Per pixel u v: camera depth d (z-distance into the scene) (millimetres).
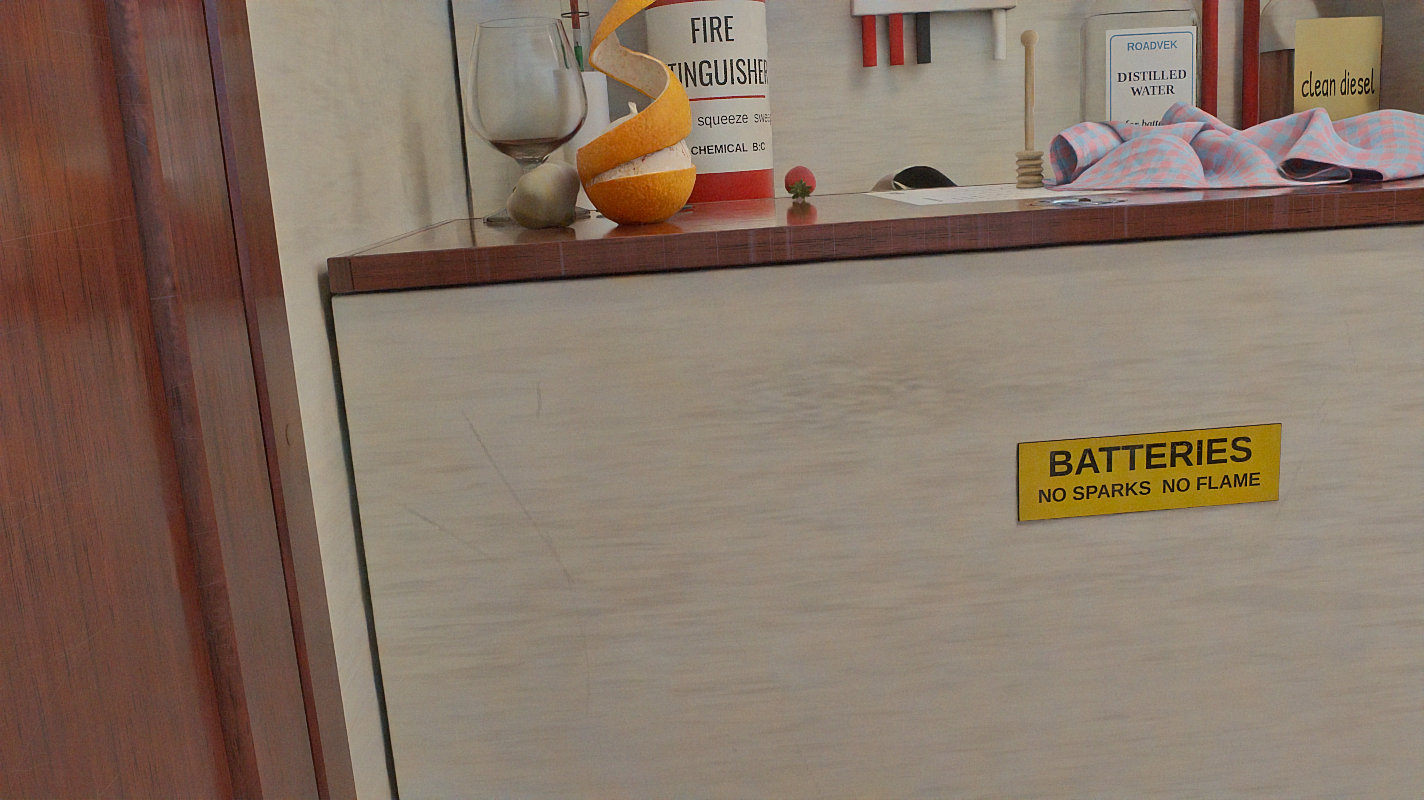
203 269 431
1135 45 996
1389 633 678
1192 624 670
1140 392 639
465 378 620
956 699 672
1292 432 649
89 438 355
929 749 678
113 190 382
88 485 352
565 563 644
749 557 648
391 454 626
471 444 627
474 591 644
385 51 795
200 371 422
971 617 662
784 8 1067
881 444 638
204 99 443
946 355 630
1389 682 684
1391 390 646
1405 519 663
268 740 462
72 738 331
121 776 358
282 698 482
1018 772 684
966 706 673
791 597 654
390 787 672
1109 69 1002
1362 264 631
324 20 649
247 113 484
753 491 640
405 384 619
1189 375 639
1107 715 679
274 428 491
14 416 314
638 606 651
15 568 309
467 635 650
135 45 390
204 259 433
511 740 664
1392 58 1027
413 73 885
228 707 438
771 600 654
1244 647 675
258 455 475
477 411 624
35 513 321
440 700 657
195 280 423
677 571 648
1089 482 647
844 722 672
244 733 443
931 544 652
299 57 598
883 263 618
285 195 561
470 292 610
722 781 676
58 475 335
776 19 1069
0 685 298
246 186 477
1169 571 662
